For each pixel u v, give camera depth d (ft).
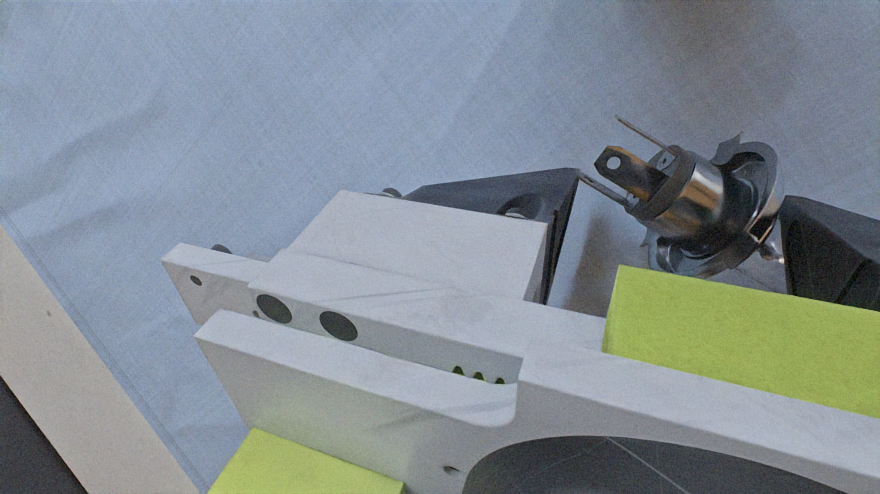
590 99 0.509
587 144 0.523
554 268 0.407
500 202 0.339
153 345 0.936
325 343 0.228
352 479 0.258
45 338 1.095
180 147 0.756
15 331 1.139
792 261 0.383
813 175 0.454
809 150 0.449
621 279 0.194
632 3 0.469
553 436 0.176
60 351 1.086
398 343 0.238
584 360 0.167
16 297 1.091
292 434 0.271
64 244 0.952
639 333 0.173
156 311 0.901
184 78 0.712
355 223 0.298
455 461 0.218
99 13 0.739
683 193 0.396
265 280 0.260
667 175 0.399
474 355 0.221
